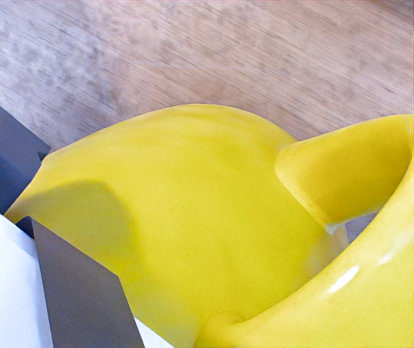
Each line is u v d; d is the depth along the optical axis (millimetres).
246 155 180
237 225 155
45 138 236
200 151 173
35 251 86
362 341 111
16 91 232
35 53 225
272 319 115
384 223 112
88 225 143
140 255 139
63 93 228
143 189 154
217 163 171
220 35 208
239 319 131
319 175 172
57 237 90
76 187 154
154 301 131
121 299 86
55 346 64
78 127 231
